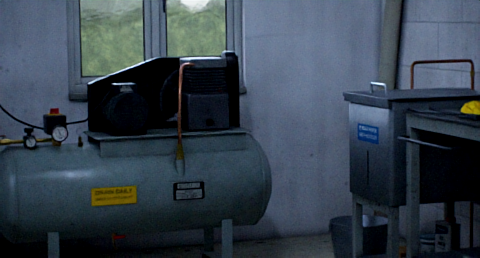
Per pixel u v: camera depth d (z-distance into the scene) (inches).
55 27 217.86
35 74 217.44
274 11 231.53
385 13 228.45
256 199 204.09
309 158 236.79
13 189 190.53
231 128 208.46
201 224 204.53
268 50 231.86
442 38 214.20
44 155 194.93
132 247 226.47
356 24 237.47
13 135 217.14
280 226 236.08
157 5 225.58
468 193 180.45
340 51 236.87
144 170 197.74
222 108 205.35
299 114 235.22
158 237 227.99
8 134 216.83
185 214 201.04
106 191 194.87
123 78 209.81
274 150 234.18
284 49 232.93
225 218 204.64
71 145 199.07
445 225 185.02
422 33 221.65
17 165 192.11
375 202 182.53
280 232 236.19
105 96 205.74
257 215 206.41
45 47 217.59
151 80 211.51
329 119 237.44
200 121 204.26
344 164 239.41
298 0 232.95
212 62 204.08
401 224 233.86
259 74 231.70
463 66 207.26
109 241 224.89
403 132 175.90
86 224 195.97
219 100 205.04
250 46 230.57
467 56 205.76
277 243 230.44
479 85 202.23
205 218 203.17
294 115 234.89
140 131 200.53
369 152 182.47
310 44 234.63
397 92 186.36
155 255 220.80
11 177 191.16
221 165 202.14
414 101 176.03
